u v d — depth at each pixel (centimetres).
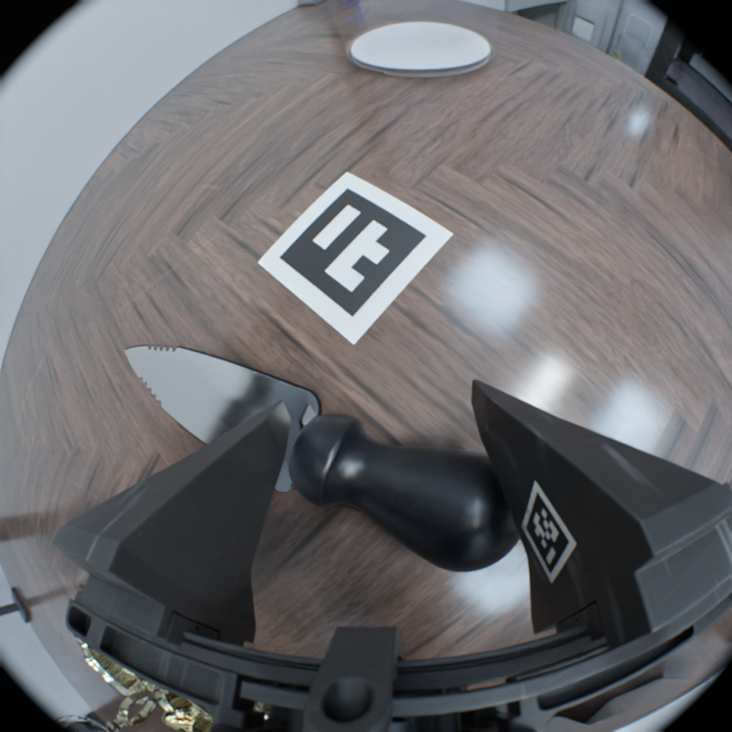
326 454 9.8
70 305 19.3
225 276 15.6
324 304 14.1
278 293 14.7
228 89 19.3
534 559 6.3
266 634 12.6
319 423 10.7
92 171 22.4
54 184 19.0
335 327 13.9
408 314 13.4
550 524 5.5
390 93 15.5
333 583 12.4
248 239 15.6
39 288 22.1
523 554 11.0
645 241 11.4
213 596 5.9
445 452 9.9
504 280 12.7
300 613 12.4
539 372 12.0
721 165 9.7
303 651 12.1
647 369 10.8
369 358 13.4
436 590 11.5
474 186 13.6
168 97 22.1
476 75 14.6
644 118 11.7
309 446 10.1
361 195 14.6
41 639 18.5
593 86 12.8
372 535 12.4
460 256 13.3
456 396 12.5
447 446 12.4
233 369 13.0
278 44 19.7
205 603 5.5
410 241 13.8
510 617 10.6
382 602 11.9
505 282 12.7
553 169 12.8
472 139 13.9
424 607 11.5
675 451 9.9
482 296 12.8
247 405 12.6
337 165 15.2
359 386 13.4
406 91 15.3
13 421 20.9
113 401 16.4
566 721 7.0
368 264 14.0
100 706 14.6
